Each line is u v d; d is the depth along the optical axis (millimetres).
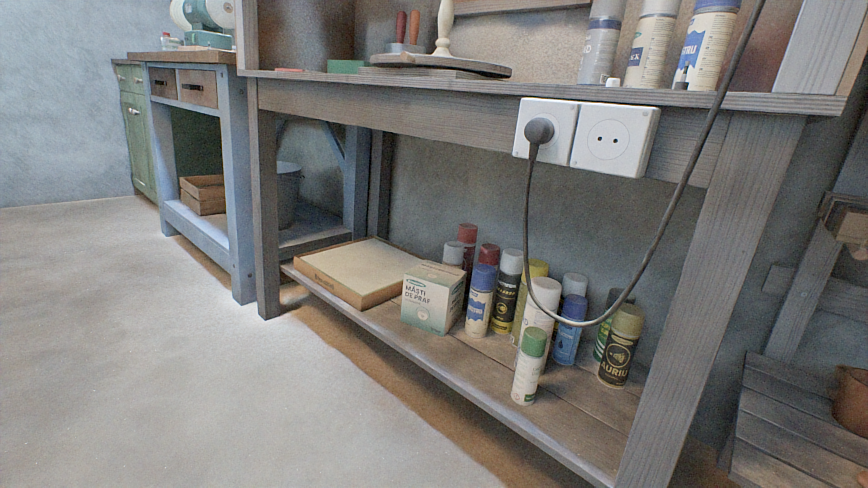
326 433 955
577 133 505
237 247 1388
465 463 911
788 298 824
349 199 1762
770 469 570
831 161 796
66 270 1602
